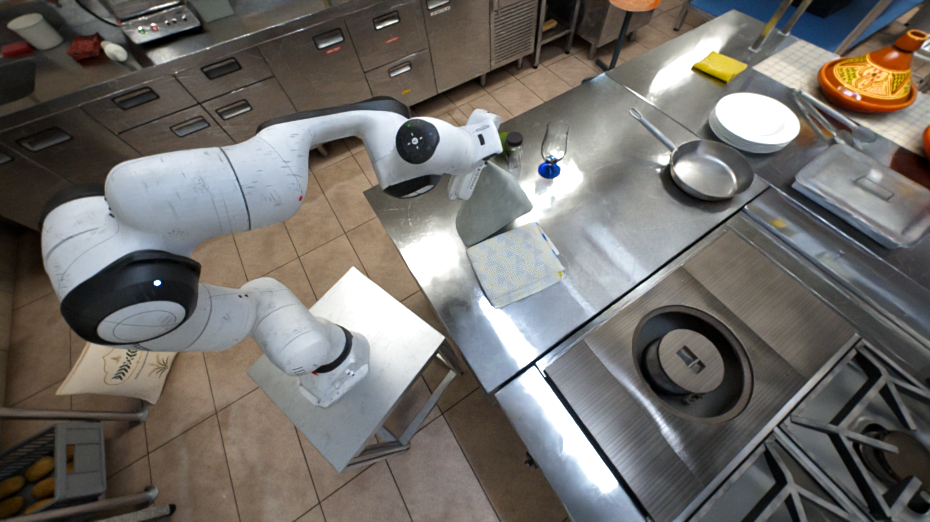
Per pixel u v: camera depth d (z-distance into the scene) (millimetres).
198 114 1690
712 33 1424
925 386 726
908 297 812
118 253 334
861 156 993
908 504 704
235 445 1478
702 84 1255
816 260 873
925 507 701
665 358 758
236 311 529
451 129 521
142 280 333
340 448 854
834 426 666
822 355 749
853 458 639
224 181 368
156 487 1405
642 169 1054
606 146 1110
